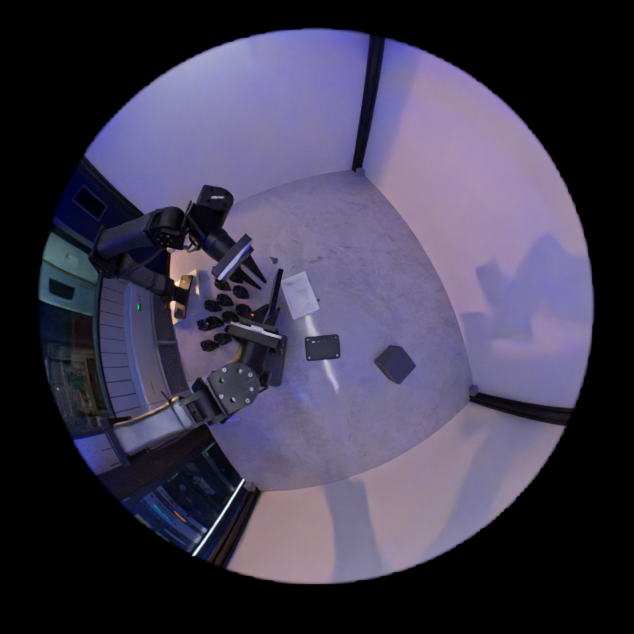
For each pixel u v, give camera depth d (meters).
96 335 0.372
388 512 0.151
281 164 0.528
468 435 0.266
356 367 0.481
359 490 0.295
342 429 0.438
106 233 0.100
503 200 0.140
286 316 0.518
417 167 0.354
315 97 0.230
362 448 0.417
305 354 0.493
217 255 0.260
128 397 0.498
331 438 0.431
